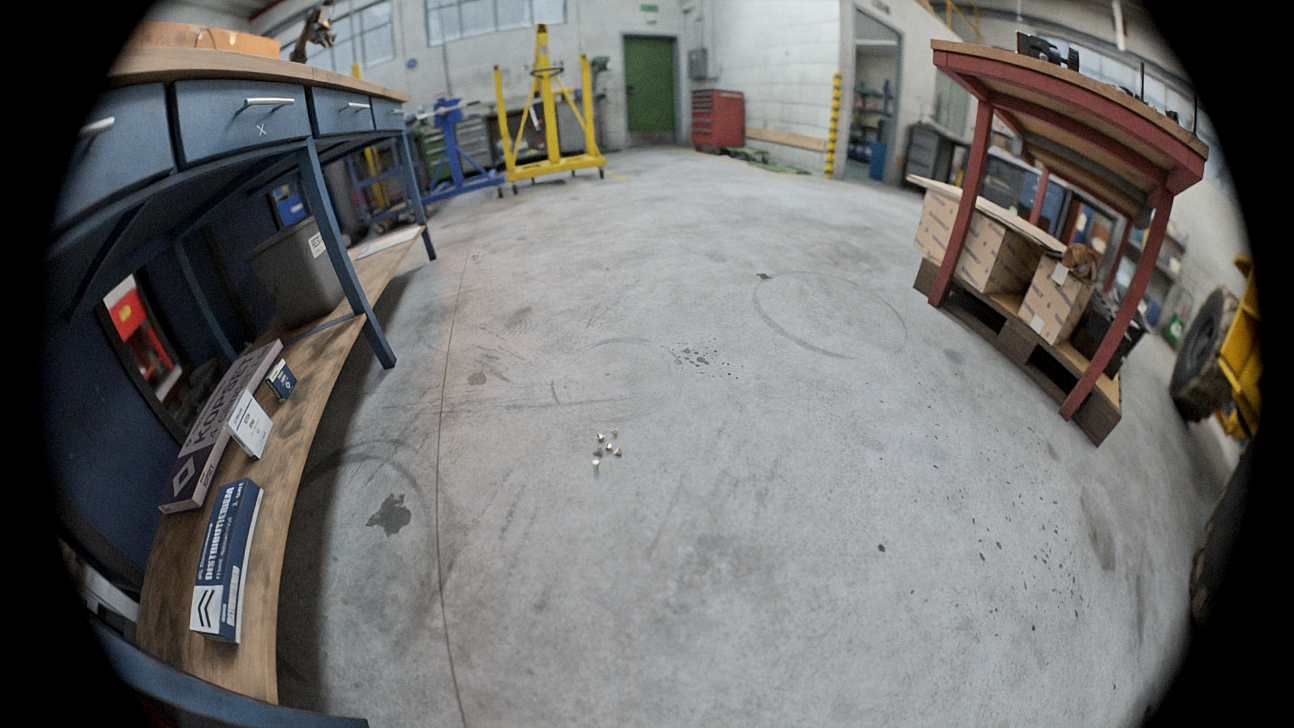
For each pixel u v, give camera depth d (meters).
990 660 0.231
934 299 1.016
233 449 0.365
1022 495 0.438
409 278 1.392
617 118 4.829
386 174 1.979
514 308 1.075
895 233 1.714
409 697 0.274
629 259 1.322
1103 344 0.390
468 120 3.498
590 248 1.439
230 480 0.310
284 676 0.205
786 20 2.424
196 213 0.300
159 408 0.260
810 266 1.259
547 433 0.682
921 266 1.074
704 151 4.608
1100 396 0.429
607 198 2.174
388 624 0.359
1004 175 2.919
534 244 1.539
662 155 4.158
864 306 1.025
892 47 3.450
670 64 4.554
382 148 3.331
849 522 0.495
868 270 1.252
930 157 2.822
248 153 0.242
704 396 0.746
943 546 0.420
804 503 0.536
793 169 3.419
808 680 0.313
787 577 0.441
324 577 0.390
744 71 3.452
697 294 1.087
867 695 0.272
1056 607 0.227
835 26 1.982
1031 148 0.658
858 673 0.303
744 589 0.435
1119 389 0.420
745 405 0.720
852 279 1.180
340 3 1.682
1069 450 0.473
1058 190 1.444
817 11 2.028
